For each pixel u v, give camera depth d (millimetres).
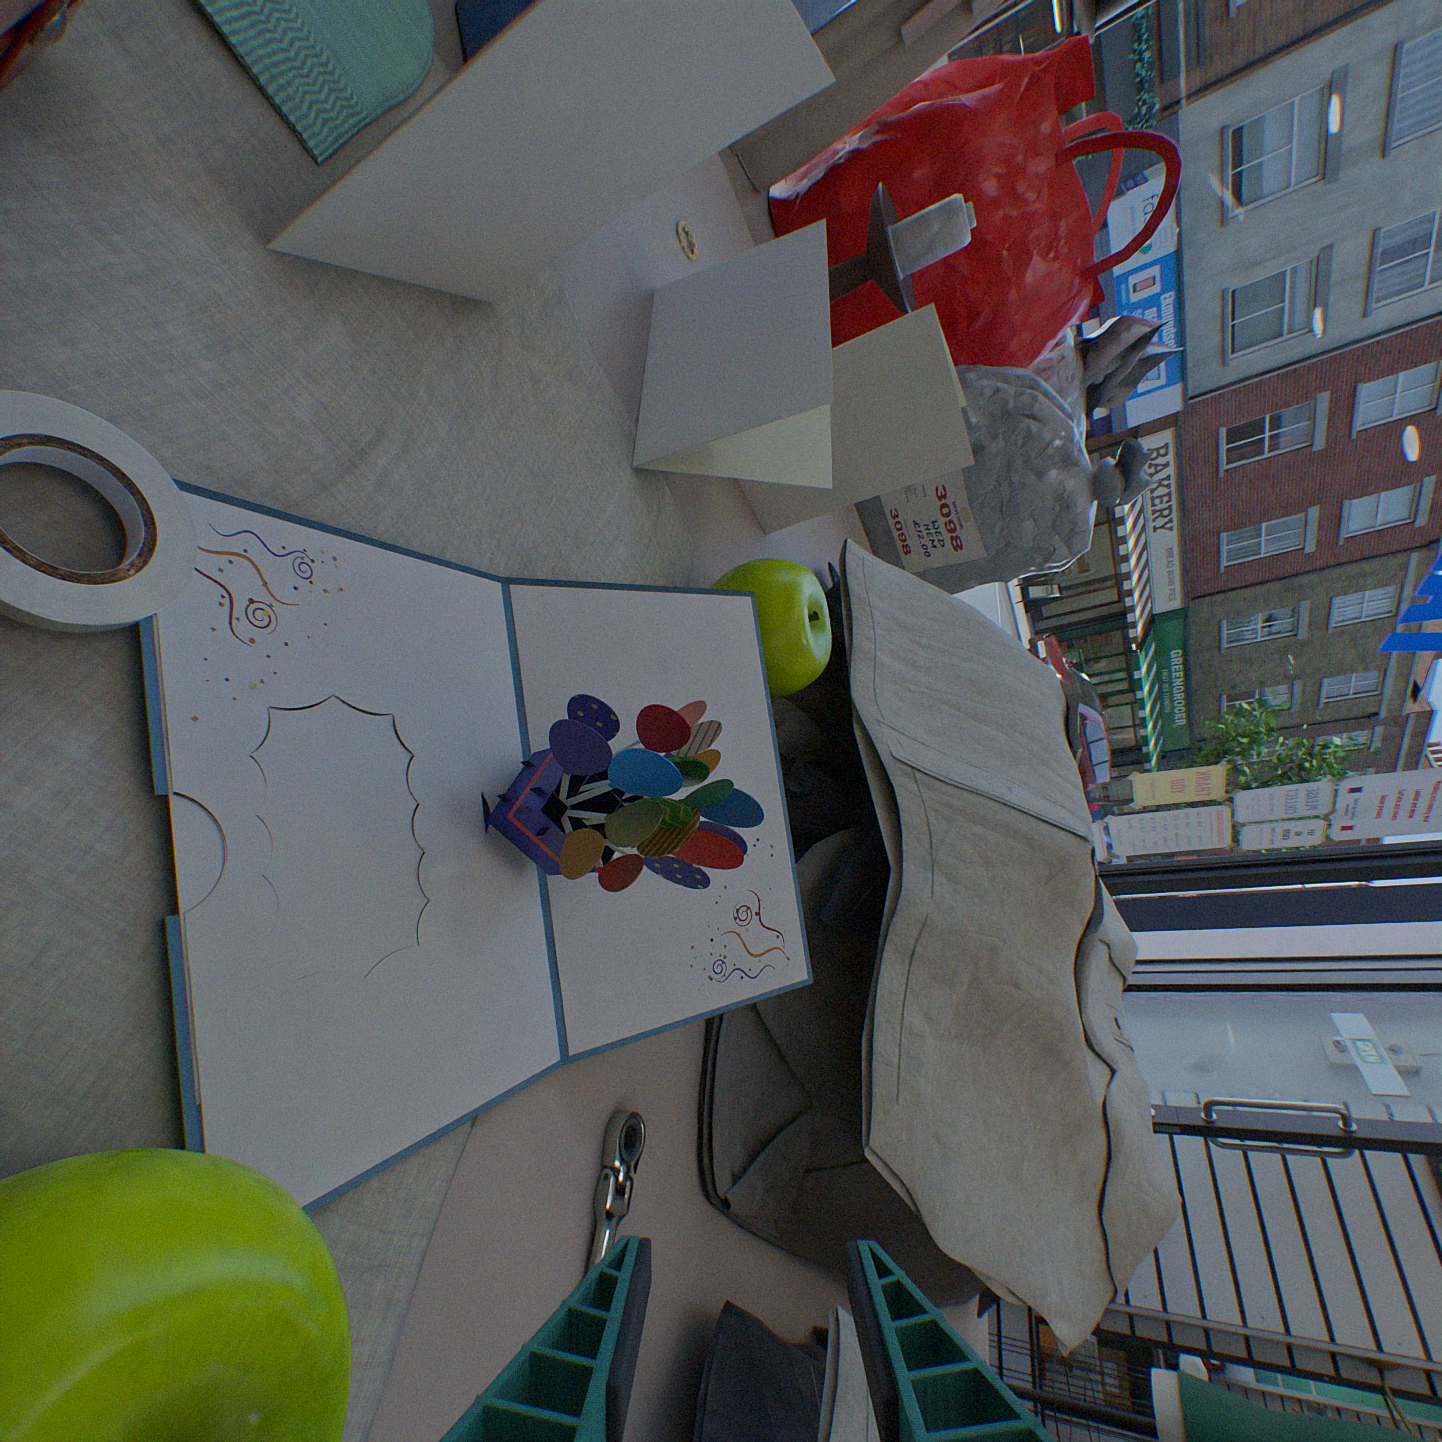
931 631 495
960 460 464
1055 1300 424
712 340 390
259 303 206
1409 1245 2051
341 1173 181
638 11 170
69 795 150
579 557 322
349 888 196
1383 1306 2003
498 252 259
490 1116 232
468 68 169
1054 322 821
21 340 156
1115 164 798
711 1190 328
